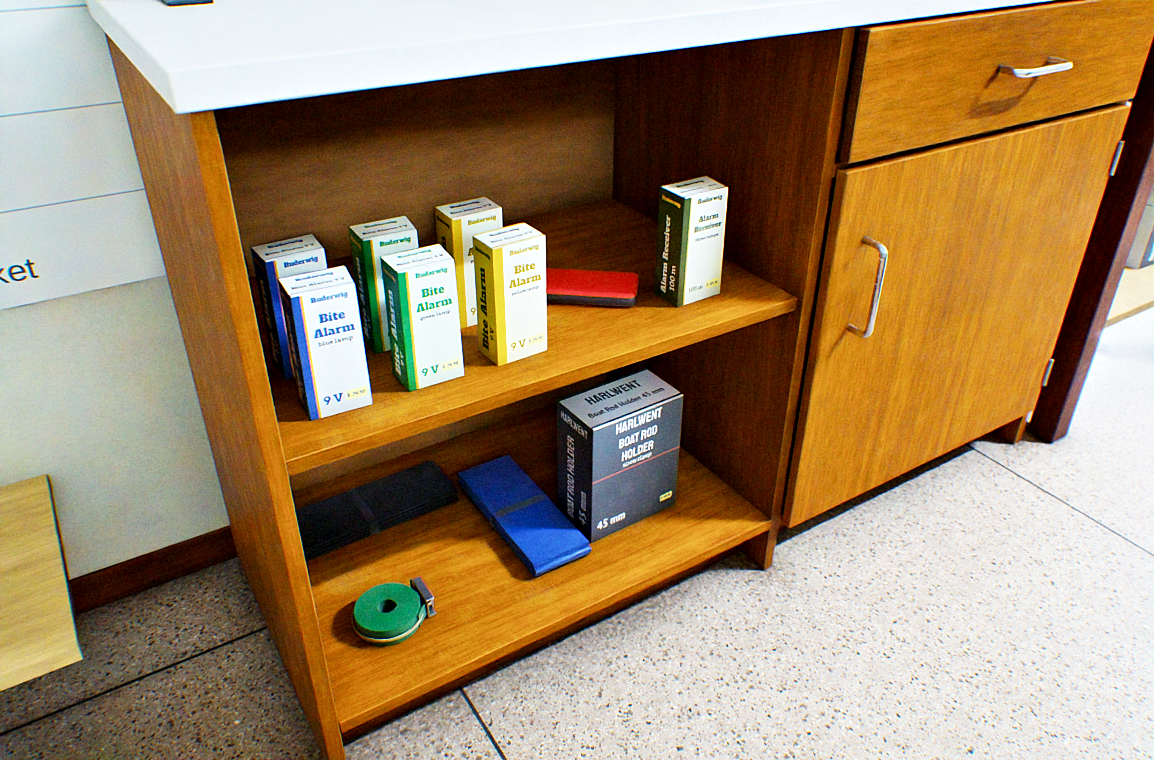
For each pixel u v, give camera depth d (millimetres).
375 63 663
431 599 1090
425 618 1102
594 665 1164
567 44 742
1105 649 1195
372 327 950
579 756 1049
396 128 1151
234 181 1069
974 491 1482
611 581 1160
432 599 1091
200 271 796
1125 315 1578
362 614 1083
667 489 1268
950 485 1495
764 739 1071
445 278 866
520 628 1089
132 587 1257
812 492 1260
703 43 818
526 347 959
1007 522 1416
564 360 959
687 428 1387
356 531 1211
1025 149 1173
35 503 1066
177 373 1160
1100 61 1178
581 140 1313
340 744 986
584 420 1144
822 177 1009
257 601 1235
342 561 1187
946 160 1091
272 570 959
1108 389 1762
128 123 980
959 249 1192
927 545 1368
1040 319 1405
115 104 973
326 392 850
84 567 1208
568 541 1188
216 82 609
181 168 722
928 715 1102
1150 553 1357
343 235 1176
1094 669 1166
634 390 1206
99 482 1167
